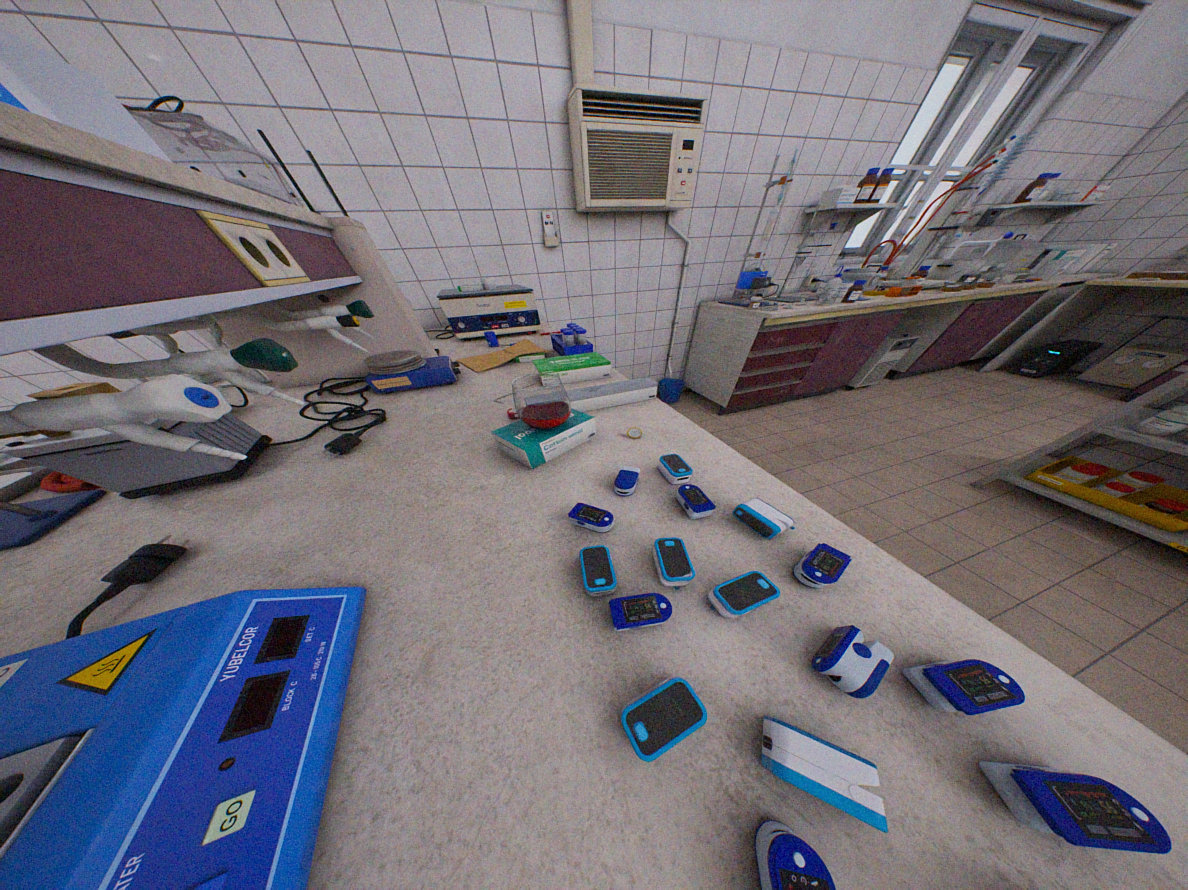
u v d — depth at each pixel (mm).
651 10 996
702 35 1069
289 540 368
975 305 2010
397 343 847
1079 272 2308
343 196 1098
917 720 206
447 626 272
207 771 161
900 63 1306
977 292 1862
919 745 196
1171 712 739
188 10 769
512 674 239
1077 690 216
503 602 289
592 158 1140
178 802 149
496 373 877
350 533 373
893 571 299
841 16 1142
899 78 1341
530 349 1055
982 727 201
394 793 188
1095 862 157
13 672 188
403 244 1253
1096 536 1172
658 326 1964
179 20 775
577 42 970
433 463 496
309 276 480
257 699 192
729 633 257
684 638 256
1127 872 154
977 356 2635
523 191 1242
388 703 226
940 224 1830
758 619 266
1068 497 1198
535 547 343
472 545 349
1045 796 159
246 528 388
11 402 1254
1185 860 156
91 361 259
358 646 261
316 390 807
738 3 1041
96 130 236
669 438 531
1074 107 1694
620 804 180
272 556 348
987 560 1106
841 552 290
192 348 1302
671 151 1197
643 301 1793
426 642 262
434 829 175
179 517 411
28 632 284
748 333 1652
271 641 218
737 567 310
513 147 1136
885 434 1854
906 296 1749
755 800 179
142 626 210
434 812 180
